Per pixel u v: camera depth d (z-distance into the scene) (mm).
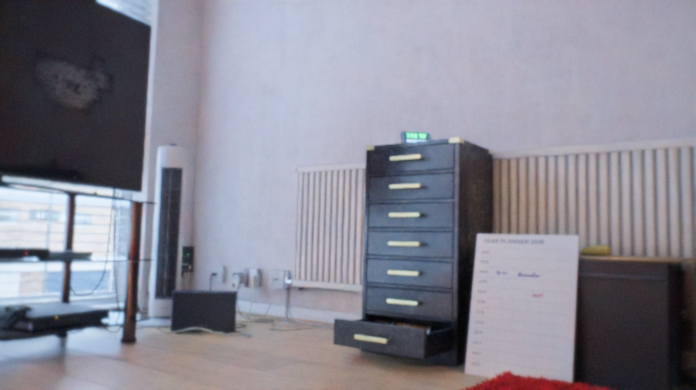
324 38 2691
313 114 2691
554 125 2026
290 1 2843
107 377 1492
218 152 3062
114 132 2137
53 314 1741
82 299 2615
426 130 2328
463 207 1821
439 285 1805
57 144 1924
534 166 1966
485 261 1715
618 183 1805
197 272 3078
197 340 2071
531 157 1974
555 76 2039
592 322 1541
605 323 1522
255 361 1740
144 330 2262
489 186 2008
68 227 2083
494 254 1705
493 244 1716
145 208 2895
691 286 1665
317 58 2706
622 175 1801
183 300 2230
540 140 2051
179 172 2488
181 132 3086
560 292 1565
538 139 2055
